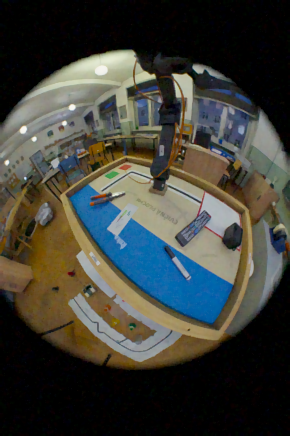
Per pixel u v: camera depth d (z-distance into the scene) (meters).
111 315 0.412
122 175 0.550
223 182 1.393
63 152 3.654
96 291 0.582
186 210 0.335
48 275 0.589
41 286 0.433
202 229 0.273
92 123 3.490
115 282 0.167
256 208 0.659
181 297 0.146
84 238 0.250
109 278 0.174
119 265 0.230
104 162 2.599
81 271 0.712
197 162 0.975
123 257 0.246
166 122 0.213
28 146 1.588
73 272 0.686
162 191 0.395
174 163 1.982
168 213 0.335
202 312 0.089
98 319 0.356
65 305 0.382
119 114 2.170
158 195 0.402
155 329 0.284
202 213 0.294
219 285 0.131
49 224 1.159
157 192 0.398
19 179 1.997
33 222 1.208
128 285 0.167
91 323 0.301
